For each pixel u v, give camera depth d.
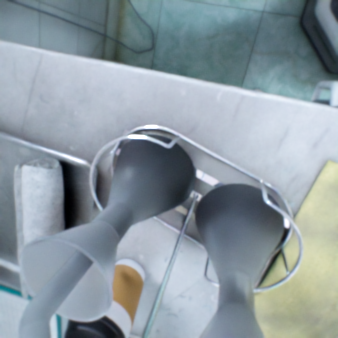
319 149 0.235
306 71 0.984
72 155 0.308
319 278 0.270
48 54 0.273
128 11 1.078
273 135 0.241
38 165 0.282
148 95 0.260
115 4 1.039
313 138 0.233
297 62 0.982
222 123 0.250
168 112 0.260
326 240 0.257
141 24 1.082
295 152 0.241
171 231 0.307
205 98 0.246
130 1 1.009
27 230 0.298
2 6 0.580
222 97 0.242
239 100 0.239
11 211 0.361
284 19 0.948
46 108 0.295
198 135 0.260
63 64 0.272
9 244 0.386
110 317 0.248
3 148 0.327
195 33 1.040
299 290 0.283
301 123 0.232
